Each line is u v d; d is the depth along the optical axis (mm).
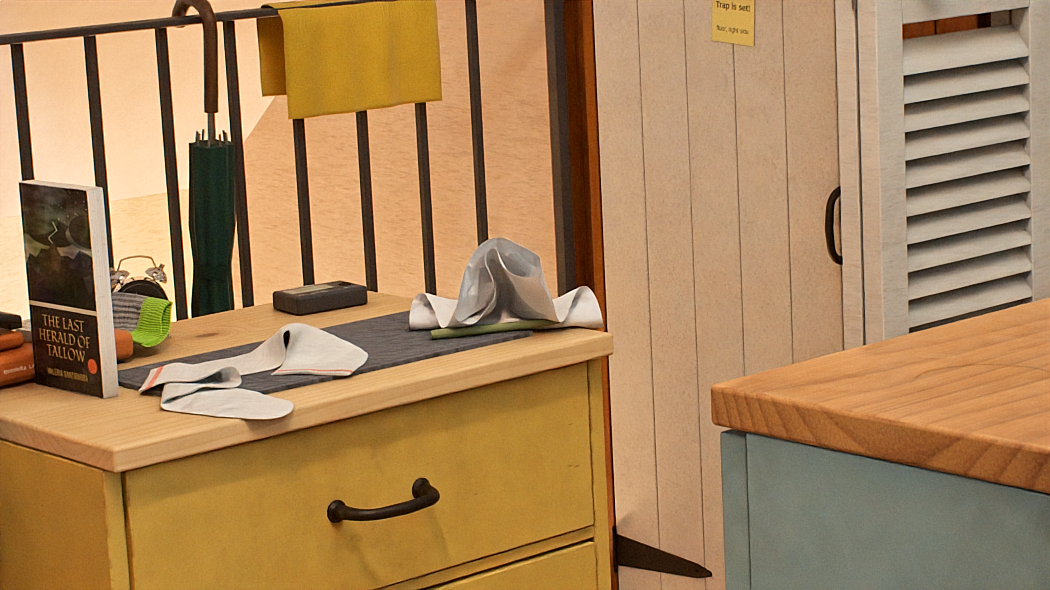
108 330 2234
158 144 4107
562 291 3602
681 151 3434
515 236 3755
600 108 3543
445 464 2318
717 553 3506
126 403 2217
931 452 1075
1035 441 1039
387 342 2403
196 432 2109
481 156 3469
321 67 3246
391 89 3313
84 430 2123
